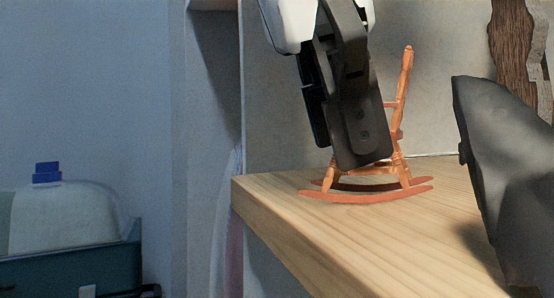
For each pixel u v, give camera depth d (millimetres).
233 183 555
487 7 683
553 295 178
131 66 1944
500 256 206
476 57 674
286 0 335
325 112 363
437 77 656
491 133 234
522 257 194
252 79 587
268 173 575
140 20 1960
